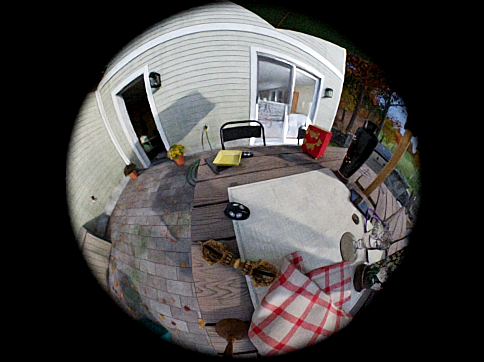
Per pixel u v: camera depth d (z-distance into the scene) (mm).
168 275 390
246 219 177
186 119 1295
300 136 844
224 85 1048
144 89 847
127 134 859
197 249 130
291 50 517
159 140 2610
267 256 124
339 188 221
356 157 160
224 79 966
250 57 696
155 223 747
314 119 1765
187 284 381
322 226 147
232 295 74
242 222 173
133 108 1280
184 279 410
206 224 168
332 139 3192
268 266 88
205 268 106
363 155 134
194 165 1516
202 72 774
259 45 503
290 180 253
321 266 88
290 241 138
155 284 264
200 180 261
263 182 248
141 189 1111
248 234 155
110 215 541
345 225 133
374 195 168
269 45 491
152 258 453
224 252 110
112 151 695
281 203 200
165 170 1485
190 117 1297
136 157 1306
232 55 641
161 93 762
